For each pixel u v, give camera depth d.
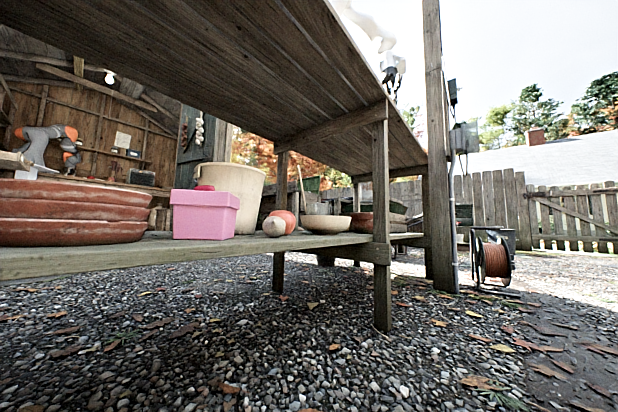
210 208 0.348
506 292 1.080
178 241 0.311
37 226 0.197
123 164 3.432
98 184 2.781
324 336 0.604
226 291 0.961
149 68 0.583
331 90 0.653
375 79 0.599
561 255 2.958
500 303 0.920
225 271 1.348
